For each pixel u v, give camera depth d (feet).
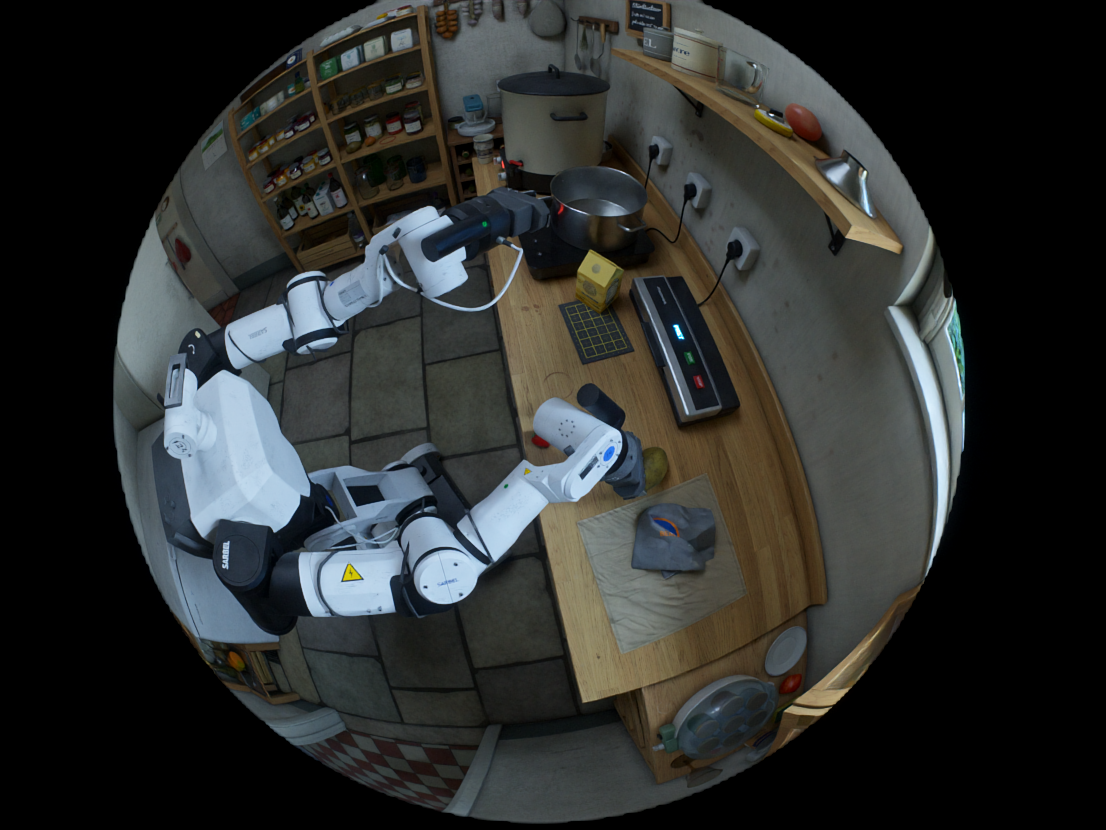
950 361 0.725
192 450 0.971
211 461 1.144
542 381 2.743
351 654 4.083
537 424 1.754
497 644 4.303
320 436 5.633
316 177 5.621
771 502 2.296
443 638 4.322
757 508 2.287
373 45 2.768
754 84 1.351
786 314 2.162
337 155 4.641
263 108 2.869
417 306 6.703
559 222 2.941
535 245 3.072
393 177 6.181
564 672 4.098
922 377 0.932
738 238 2.332
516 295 3.088
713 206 2.657
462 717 3.715
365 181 6.239
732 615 1.967
